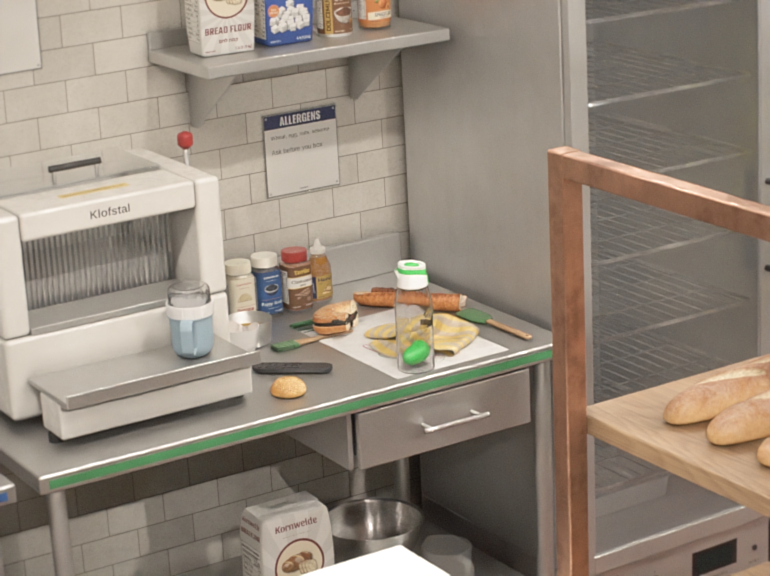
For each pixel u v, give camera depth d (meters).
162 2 4.697
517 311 4.841
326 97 4.998
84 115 4.659
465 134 4.874
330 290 4.970
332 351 4.618
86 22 4.606
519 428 4.938
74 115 4.646
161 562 5.060
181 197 4.299
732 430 2.322
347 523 5.117
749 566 5.175
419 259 5.172
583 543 2.493
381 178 5.142
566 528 2.481
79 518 4.904
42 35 4.555
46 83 4.589
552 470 4.852
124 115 4.714
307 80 4.957
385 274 5.168
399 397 4.399
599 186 2.283
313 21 4.912
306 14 4.676
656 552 4.967
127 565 5.008
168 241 4.460
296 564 4.668
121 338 4.301
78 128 4.659
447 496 5.296
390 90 5.094
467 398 4.507
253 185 4.946
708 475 2.269
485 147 4.812
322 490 5.273
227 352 4.300
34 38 4.542
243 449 5.112
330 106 5.005
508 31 4.633
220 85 4.641
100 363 4.270
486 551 5.186
